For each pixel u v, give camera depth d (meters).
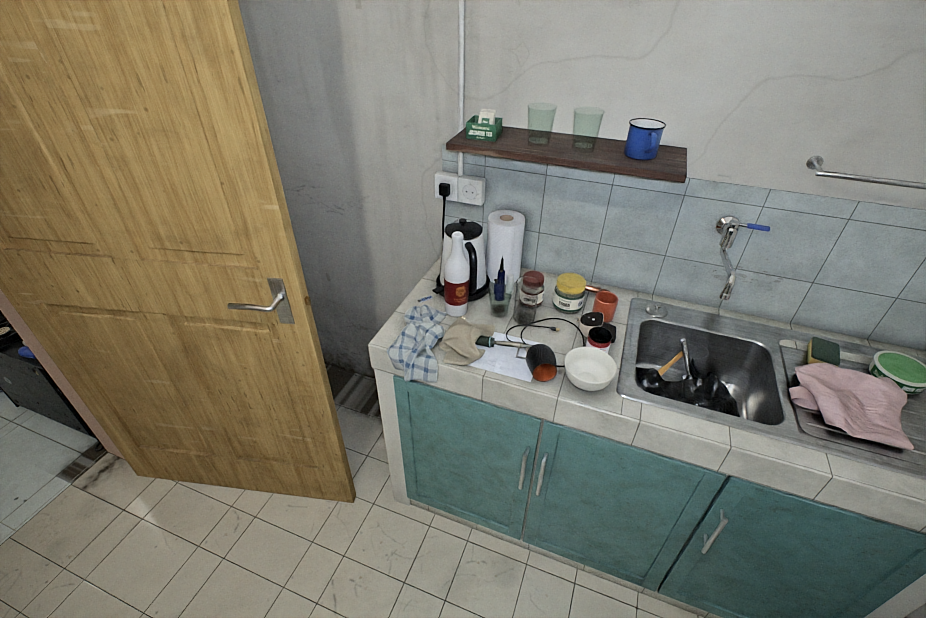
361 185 1.804
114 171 1.119
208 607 1.625
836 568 1.215
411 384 1.419
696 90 1.230
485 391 1.318
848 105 1.133
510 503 1.612
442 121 1.536
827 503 1.098
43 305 1.443
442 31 1.377
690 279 1.524
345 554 1.771
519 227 1.527
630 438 1.214
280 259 1.208
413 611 1.619
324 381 1.495
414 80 1.492
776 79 1.155
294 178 1.908
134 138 1.060
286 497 1.954
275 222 1.141
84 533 1.829
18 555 1.761
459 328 1.401
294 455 1.774
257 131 1.006
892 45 1.046
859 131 1.154
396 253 1.937
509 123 1.459
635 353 1.365
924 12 0.999
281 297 1.272
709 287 1.516
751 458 1.105
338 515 1.893
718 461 1.148
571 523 1.545
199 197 1.133
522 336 1.428
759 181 1.297
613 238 1.541
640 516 1.390
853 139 1.167
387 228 1.879
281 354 1.449
